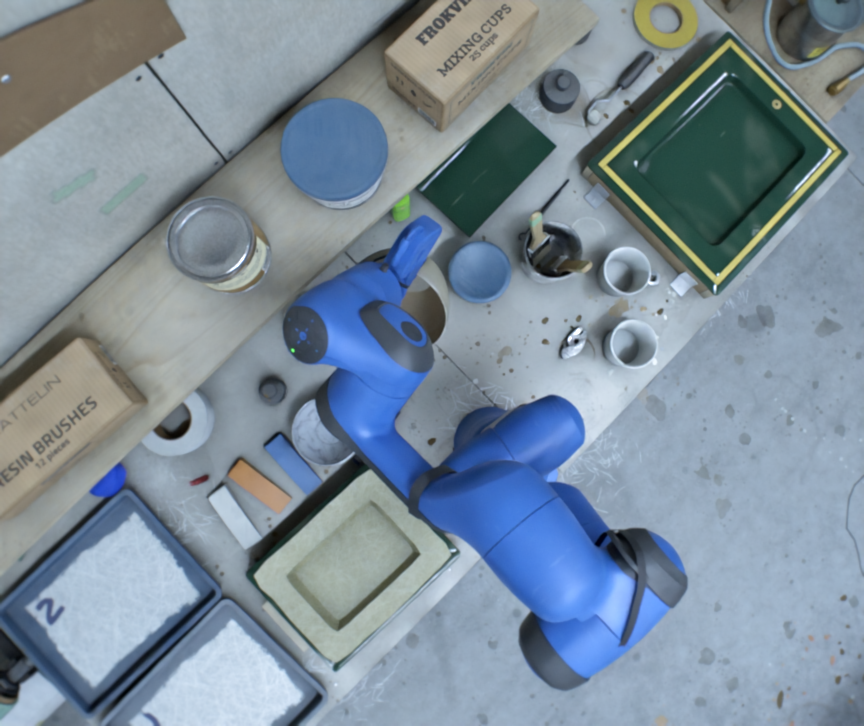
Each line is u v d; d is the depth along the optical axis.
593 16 1.137
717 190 1.554
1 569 0.931
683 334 1.550
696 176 1.553
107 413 0.919
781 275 2.501
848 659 2.346
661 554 0.824
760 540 2.367
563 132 1.581
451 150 1.082
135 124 0.792
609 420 1.507
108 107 0.730
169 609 1.355
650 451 2.366
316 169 0.950
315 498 1.421
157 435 1.355
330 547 1.372
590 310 1.534
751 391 2.432
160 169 0.914
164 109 0.815
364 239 1.501
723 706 2.280
